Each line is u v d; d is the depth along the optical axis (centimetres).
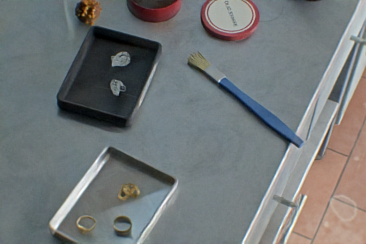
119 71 108.8
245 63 110.9
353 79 186.8
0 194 98.5
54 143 102.8
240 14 114.3
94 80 107.8
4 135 103.1
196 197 99.4
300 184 175.7
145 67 109.3
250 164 102.2
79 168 100.9
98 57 109.9
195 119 105.6
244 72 110.0
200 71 109.7
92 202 98.0
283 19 115.4
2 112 105.0
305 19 115.6
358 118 215.2
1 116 104.6
